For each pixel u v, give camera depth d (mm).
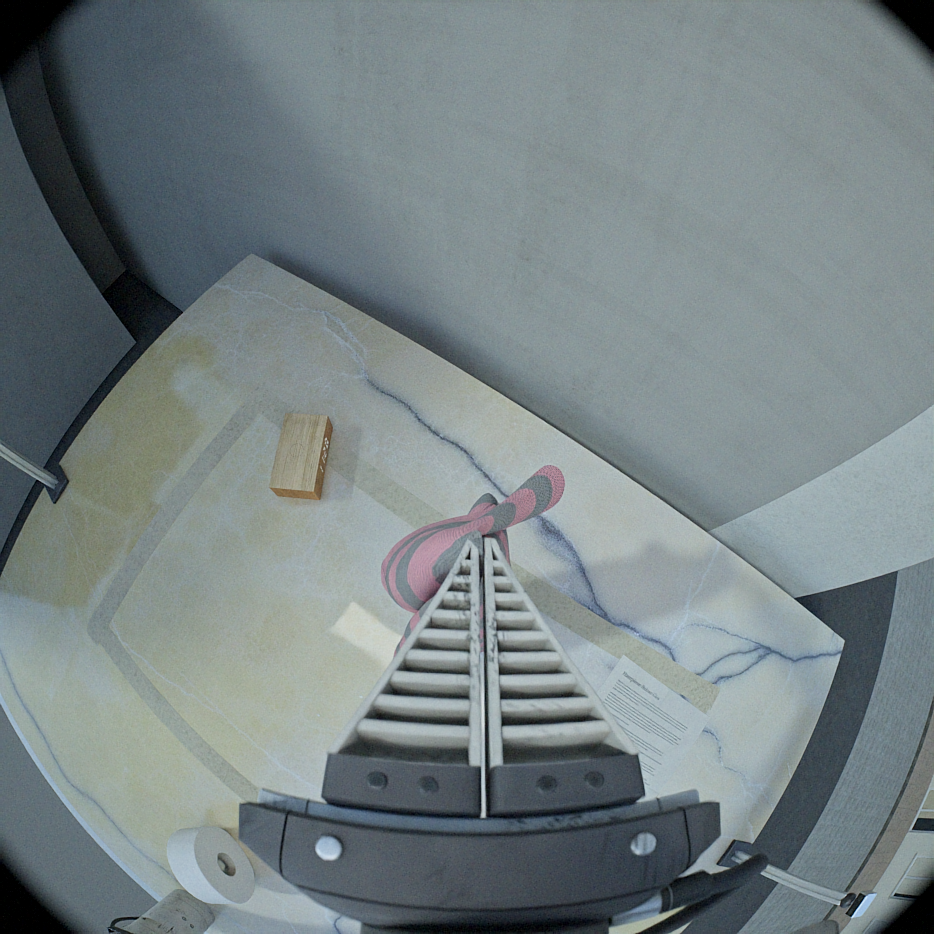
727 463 583
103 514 545
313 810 73
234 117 484
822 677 564
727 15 132
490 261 545
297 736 476
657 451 669
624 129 294
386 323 825
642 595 604
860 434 373
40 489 1284
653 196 340
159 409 630
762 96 184
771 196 260
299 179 575
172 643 494
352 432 653
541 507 251
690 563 630
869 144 145
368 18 267
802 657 579
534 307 574
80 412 1458
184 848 284
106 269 1666
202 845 308
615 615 589
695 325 439
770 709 540
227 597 536
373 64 332
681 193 319
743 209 290
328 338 715
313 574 567
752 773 492
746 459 550
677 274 400
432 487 634
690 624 592
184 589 529
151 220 1027
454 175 446
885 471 373
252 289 746
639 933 61
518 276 541
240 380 667
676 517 657
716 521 714
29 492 1264
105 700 428
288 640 527
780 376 409
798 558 630
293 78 380
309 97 407
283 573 562
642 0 160
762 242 304
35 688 385
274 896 347
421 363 712
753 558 726
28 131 521
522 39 249
